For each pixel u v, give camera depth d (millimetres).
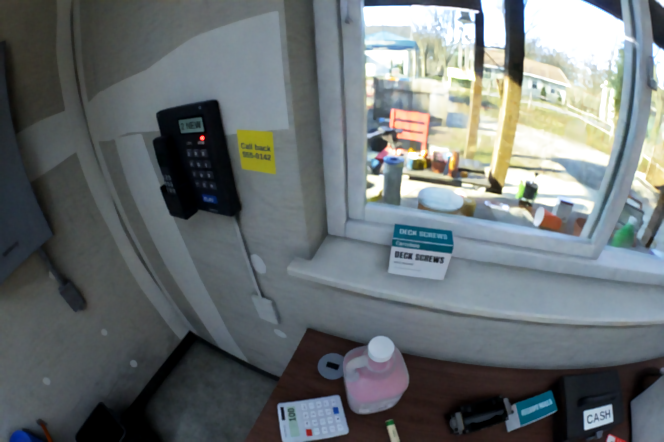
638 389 206
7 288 335
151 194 643
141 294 998
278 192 452
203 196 477
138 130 520
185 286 905
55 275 542
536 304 359
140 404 897
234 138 423
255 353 1017
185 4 301
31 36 250
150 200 665
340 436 414
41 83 384
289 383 531
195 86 391
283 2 267
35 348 408
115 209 839
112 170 697
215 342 1208
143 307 1008
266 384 1156
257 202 485
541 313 340
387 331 560
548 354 417
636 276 298
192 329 1276
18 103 316
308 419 439
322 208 534
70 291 598
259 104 370
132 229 868
